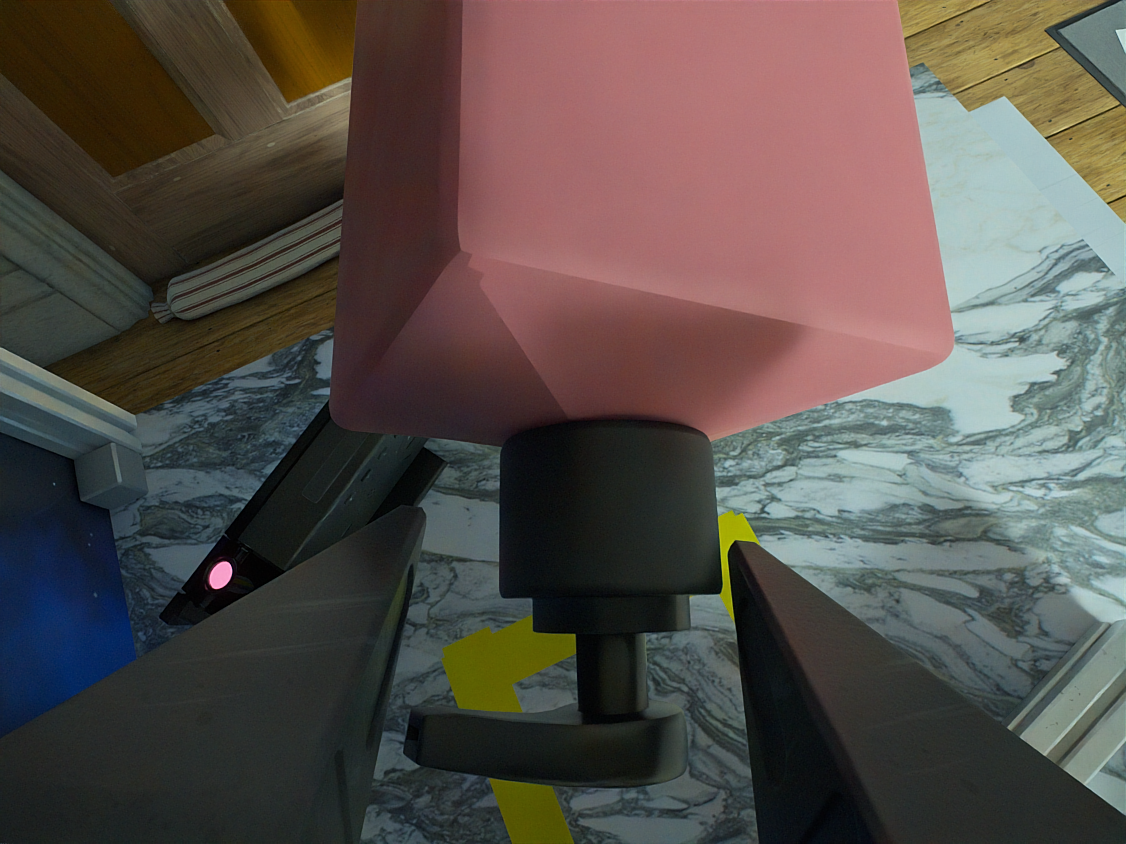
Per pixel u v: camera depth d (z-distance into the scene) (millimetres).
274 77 1161
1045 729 316
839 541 384
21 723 318
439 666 387
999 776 66
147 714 61
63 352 1376
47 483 402
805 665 79
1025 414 396
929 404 405
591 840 349
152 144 1175
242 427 454
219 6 1028
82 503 423
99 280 1277
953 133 467
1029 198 443
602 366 88
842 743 68
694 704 365
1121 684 323
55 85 1035
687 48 87
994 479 386
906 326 94
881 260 95
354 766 71
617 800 353
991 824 60
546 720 96
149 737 58
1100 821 62
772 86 93
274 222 1412
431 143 75
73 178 1159
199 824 52
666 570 93
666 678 371
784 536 389
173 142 1187
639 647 102
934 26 1417
